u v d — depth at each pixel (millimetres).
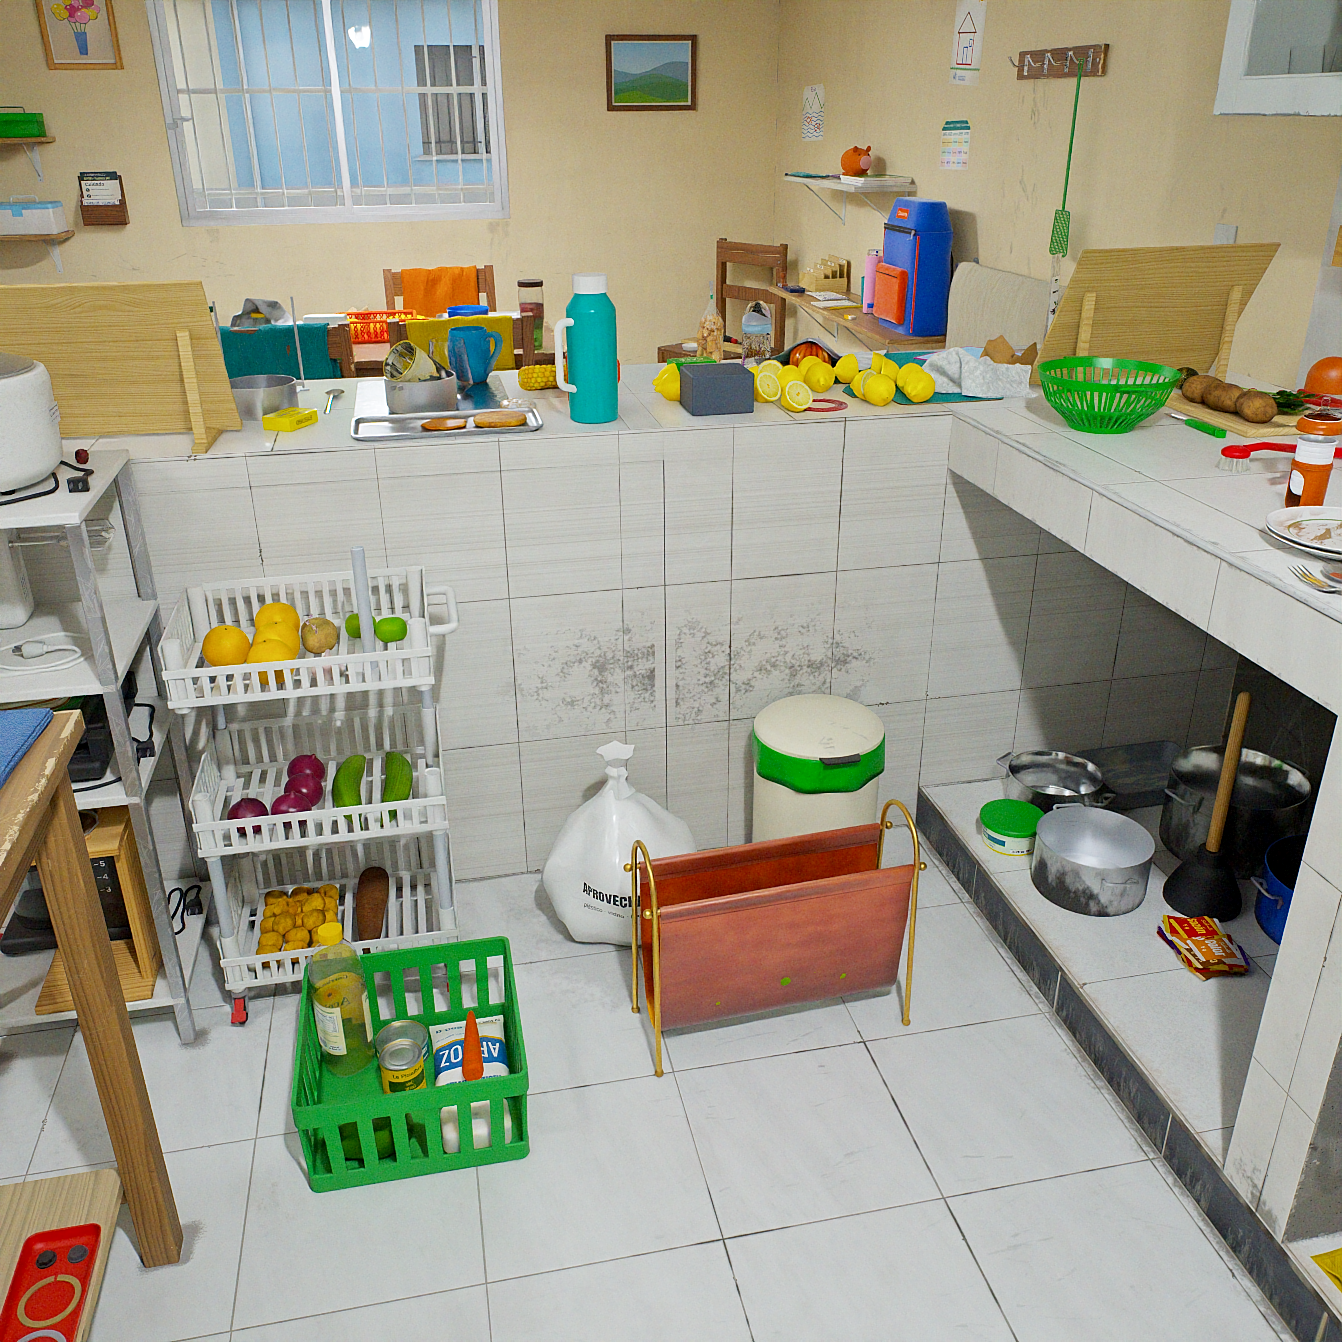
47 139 4792
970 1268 1640
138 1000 1998
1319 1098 1457
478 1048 1936
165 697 2143
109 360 2003
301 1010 1872
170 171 5046
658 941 2039
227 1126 1881
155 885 1915
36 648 1847
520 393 2445
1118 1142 1837
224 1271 1646
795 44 5118
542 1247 1676
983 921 2338
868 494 2310
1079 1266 1641
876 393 2286
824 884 1913
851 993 2069
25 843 1161
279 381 2338
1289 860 2228
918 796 2624
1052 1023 2076
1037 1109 1899
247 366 3378
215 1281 1632
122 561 2072
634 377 2582
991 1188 1761
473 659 2281
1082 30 3016
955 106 3729
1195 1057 1863
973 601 2456
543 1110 1906
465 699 2311
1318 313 2324
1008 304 3297
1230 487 1803
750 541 2300
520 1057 1817
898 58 4108
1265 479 1840
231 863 2351
